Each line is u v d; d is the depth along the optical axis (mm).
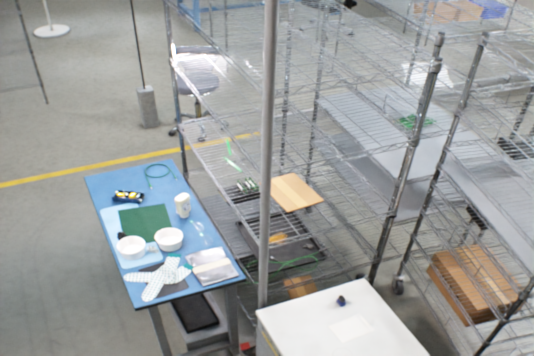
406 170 2087
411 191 2916
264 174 1669
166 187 2684
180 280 2193
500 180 2321
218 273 2218
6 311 2956
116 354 2767
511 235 2036
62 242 3429
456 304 2673
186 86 4086
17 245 3389
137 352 2784
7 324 2883
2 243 3397
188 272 2227
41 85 4644
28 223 3561
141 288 2152
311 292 2843
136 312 3001
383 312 2224
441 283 2785
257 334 2347
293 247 2570
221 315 2836
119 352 2778
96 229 3541
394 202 2235
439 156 2637
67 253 3352
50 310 2981
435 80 1767
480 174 2161
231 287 2284
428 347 2861
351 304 2256
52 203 3737
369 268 3333
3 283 3125
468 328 2968
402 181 2135
